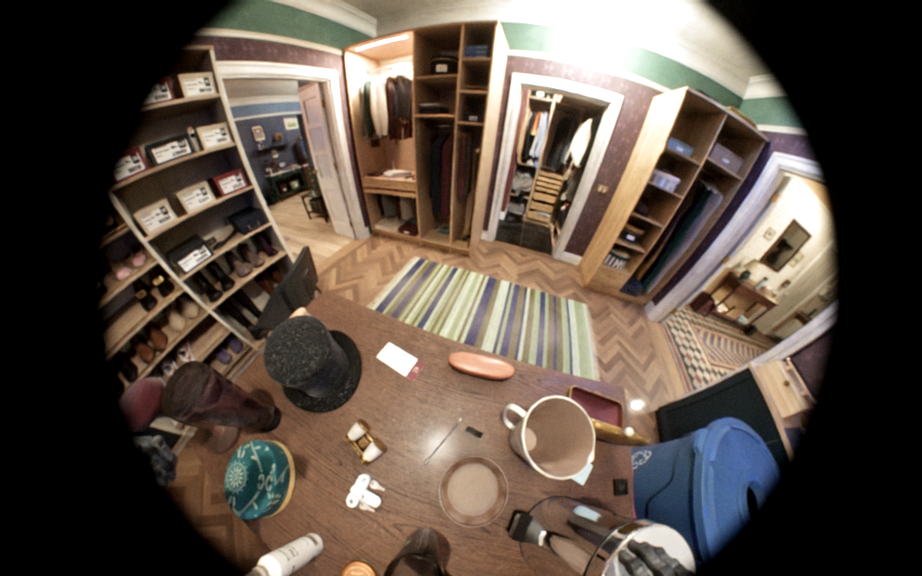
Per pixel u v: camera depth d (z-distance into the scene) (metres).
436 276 2.111
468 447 0.359
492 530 0.229
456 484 0.295
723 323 1.894
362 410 0.390
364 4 0.784
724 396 0.578
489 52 1.022
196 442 0.191
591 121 1.555
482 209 2.331
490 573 0.164
